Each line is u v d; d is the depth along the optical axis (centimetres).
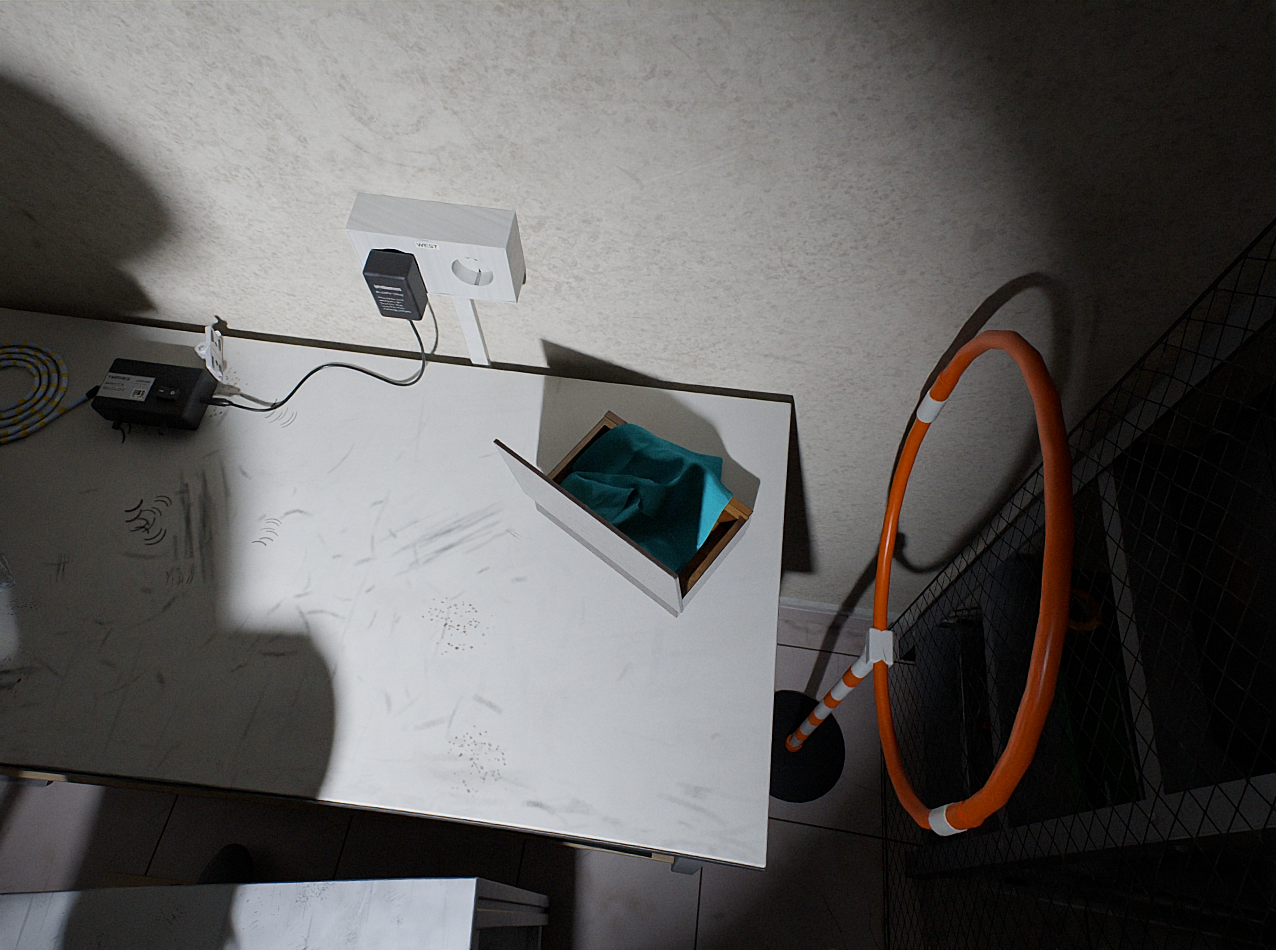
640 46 62.8
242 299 98.9
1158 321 80.8
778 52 61.7
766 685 82.3
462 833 150.9
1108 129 64.0
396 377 99.5
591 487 89.3
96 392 98.5
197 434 96.3
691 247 80.0
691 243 79.5
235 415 97.4
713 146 69.5
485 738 80.5
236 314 101.9
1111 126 63.7
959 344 87.2
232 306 100.5
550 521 90.7
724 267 81.8
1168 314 79.8
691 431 95.6
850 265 79.2
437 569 88.3
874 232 75.3
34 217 91.8
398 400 98.1
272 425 96.7
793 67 62.6
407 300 81.1
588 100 67.5
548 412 97.0
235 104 73.8
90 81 74.4
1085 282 77.5
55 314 108.1
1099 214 70.7
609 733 80.5
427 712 81.7
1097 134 64.4
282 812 153.3
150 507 92.2
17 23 70.6
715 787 78.2
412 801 78.1
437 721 81.3
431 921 78.2
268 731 81.3
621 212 77.4
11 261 99.5
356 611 86.4
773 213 74.9
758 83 64.0
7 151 83.7
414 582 87.7
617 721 81.0
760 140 68.4
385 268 78.7
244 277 95.1
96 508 92.3
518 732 80.7
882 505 120.9
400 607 86.5
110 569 89.1
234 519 91.4
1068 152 66.0
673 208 76.0
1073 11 56.9
